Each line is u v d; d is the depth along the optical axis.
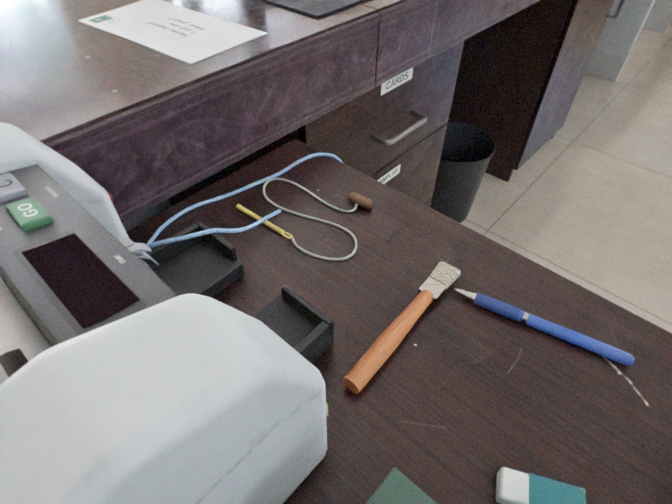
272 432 0.182
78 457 0.117
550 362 0.324
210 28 0.505
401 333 0.326
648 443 0.282
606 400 0.303
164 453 0.127
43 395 0.129
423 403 0.302
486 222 1.554
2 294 0.205
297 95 0.519
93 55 0.453
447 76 0.865
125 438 0.121
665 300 1.307
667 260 1.424
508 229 1.528
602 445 0.281
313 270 0.388
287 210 0.442
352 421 0.293
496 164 1.711
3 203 0.223
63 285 0.183
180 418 0.131
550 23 1.315
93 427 0.122
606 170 1.779
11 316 0.195
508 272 0.387
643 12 2.117
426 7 0.627
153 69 0.427
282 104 0.507
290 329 0.323
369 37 0.565
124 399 0.131
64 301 0.177
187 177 0.456
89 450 0.118
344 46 0.538
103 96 0.387
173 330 0.158
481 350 0.331
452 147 1.544
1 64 0.438
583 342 0.326
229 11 0.550
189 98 0.412
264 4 0.569
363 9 0.555
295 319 0.329
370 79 0.612
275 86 0.485
